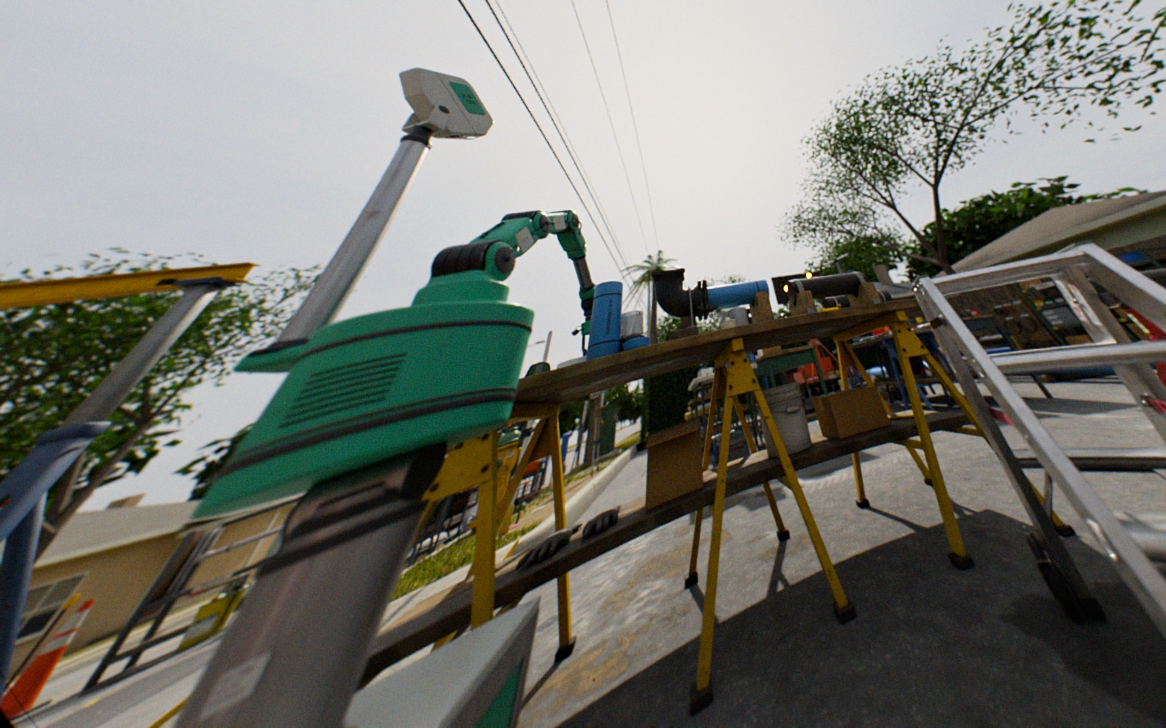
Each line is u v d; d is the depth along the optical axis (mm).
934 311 1015
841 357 2078
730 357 1343
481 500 1043
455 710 599
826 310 1655
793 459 1330
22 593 2593
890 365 5384
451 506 5821
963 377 1060
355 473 706
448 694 627
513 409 1273
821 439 1560
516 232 1093
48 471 2598
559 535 1248
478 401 738
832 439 1509
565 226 1436
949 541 1231
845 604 1077
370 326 716
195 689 584
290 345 776
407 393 678
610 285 1428
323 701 598
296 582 614
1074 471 682
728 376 1304
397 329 717
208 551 6418
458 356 737
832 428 1539
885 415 1588
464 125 1256
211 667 588
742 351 1365
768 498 1648
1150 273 2559
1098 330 1027
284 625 597
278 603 605
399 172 1039
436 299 854
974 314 4348
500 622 798
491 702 686
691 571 1491
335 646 611
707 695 948
